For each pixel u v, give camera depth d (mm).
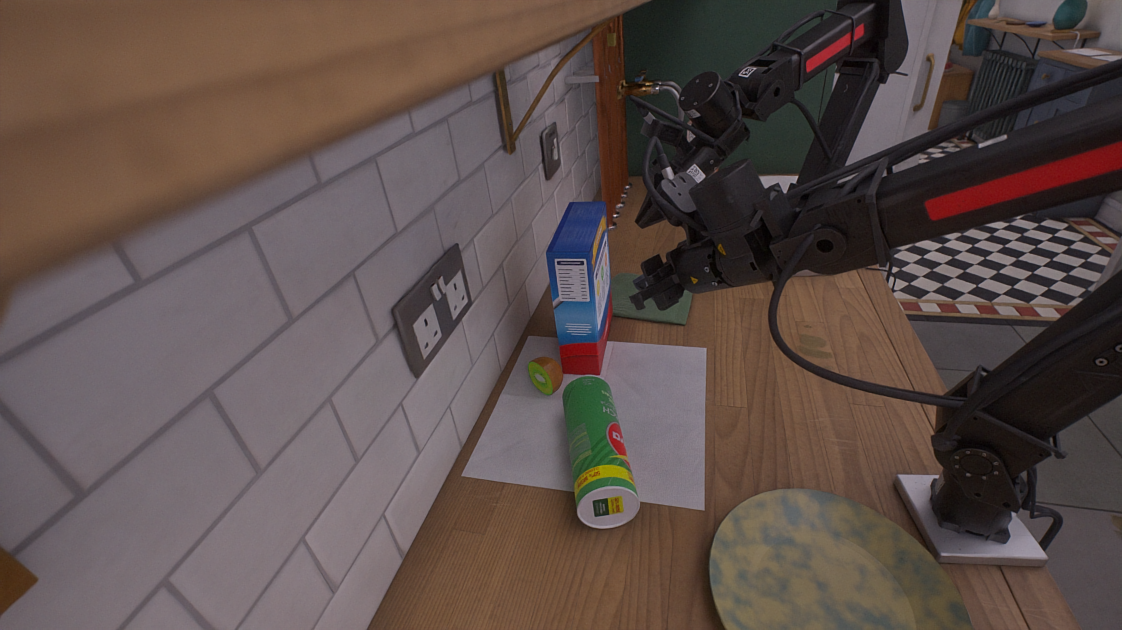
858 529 499
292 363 370
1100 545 1345
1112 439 1619
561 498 578
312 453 394
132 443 267
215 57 56
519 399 724
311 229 382
